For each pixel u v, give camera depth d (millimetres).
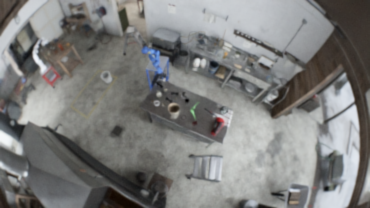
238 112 3292
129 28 3390
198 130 2126
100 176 1642
